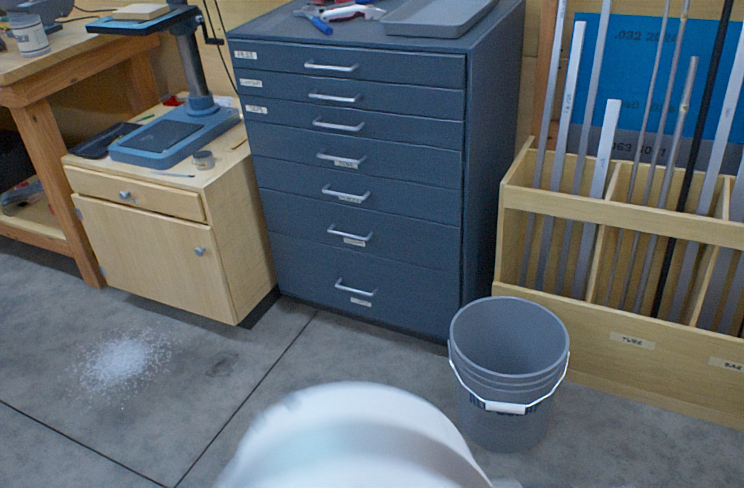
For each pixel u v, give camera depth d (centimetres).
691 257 153.9
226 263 184.8
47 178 206.6
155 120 201.8
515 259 184.8
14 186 264.8
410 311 180.7
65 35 203.9
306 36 147.6
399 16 148.3
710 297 156.3
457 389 159.0
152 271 201.4
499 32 144.5
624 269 172.1
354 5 152.0
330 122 155.3
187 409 180.2
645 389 164.7
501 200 154.6
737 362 146.7
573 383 175.6
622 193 159.9
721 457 151.5
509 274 181.1
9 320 222.6
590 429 162.3
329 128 156.5
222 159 182.0
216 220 176.2
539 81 162.9
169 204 176.6
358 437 13.1
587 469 152.6
